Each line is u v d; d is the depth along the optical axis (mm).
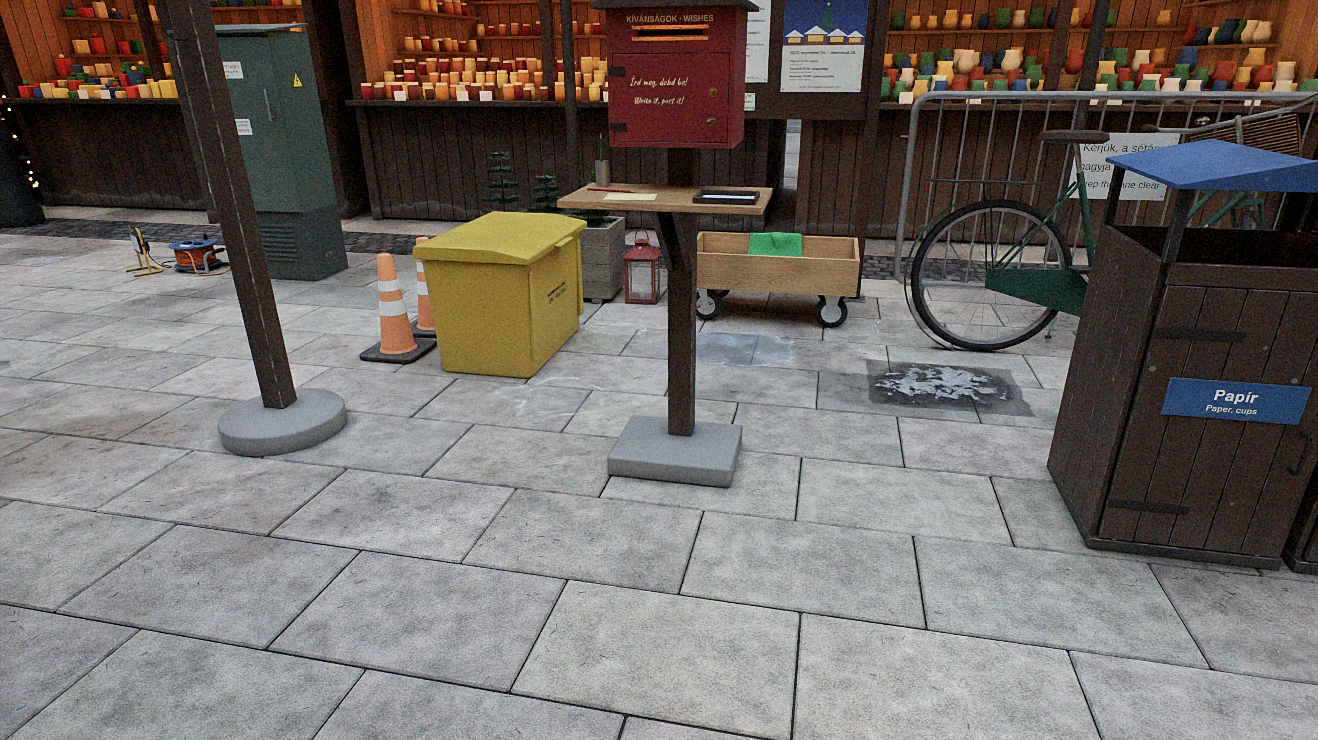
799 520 2163
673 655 1672
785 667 1638
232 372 3213
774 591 1871
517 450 2556
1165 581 1900
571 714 1522
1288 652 1671
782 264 3581
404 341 3355
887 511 2200
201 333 3678
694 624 1764
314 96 4383
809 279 3581
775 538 2078
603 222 4094
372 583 1908
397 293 3293
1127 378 1858
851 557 1997
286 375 2637
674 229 2227
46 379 3152
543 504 2244
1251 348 1741
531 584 1901
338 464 2474
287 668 1643
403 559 2000
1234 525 1913
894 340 3536
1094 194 3515
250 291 2467
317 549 2043
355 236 5707
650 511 2206
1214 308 1725
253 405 2666
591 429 2700
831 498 2267
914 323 3762
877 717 1512
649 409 2852
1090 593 1858
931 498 2264
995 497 2269
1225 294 1709
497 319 3034
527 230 3221
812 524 2140
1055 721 1500
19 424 2760
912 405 2870
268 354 2553
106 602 1846
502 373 3140
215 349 3472
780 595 1857
